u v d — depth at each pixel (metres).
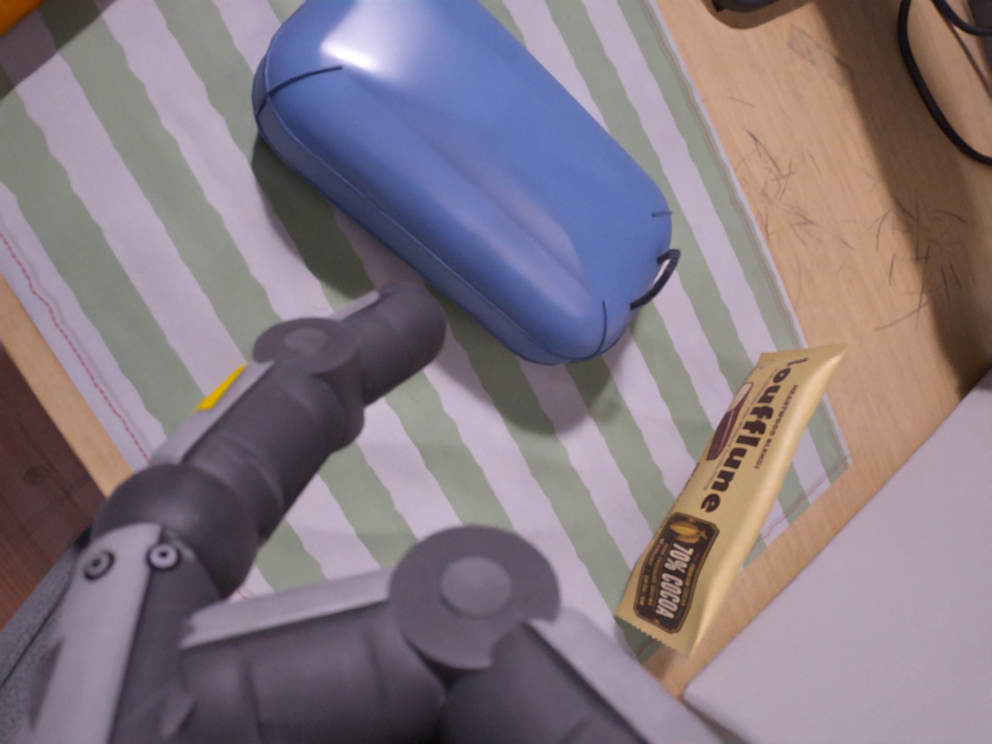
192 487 0.076
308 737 0.059
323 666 0.060
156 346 0.244
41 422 0.844
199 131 0.247
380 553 0.282
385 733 0.063
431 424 0.289
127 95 0.236
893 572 0.332
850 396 0.397
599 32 0.318
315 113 0.214
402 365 0.112
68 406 0.234
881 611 0.314
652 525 0.338
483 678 0.061
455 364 0.293
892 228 0.410
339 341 0.103
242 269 0.256
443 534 0.073
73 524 0.863
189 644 0.061
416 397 0.286
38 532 0.845
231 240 0.253
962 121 0.442
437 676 0.063
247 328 0.257
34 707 0.054
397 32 0.218
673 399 0.341
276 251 0.261
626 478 0.331
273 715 0.058
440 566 0.070
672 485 0.343
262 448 0.085
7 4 0.198
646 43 0.329
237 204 0.254
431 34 0.222
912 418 0.423
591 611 0.325
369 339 0.107
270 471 0.085
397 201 0.230
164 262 0.244
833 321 0.389
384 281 0.279
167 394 0.246
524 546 0.073
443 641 0.063
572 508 0.319
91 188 0.233
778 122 0.368
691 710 0.332
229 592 0.078
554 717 0.057
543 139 0.238
